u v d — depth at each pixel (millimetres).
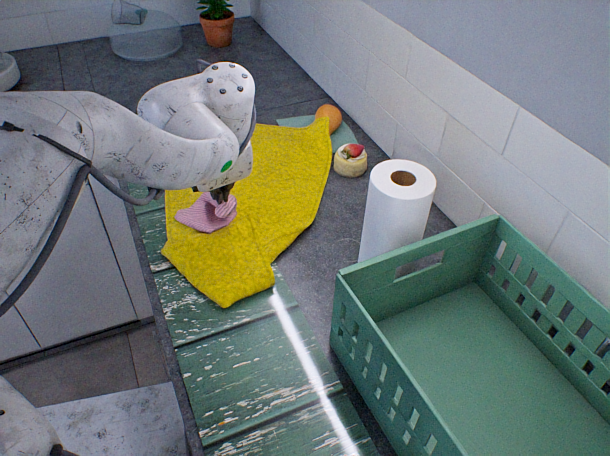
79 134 449
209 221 948
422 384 720
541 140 732
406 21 396
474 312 819
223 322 804
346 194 1060
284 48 1598
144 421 847
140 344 1820
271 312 821
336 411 695
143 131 501
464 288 857
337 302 695
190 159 540
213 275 842
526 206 797
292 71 1492
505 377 730
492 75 326
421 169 753
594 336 660
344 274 667
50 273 1487
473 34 331
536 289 735
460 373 734
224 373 736
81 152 390
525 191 790
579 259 725
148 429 837
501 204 851
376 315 783
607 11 241
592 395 691
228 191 871
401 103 1054
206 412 690
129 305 1718
